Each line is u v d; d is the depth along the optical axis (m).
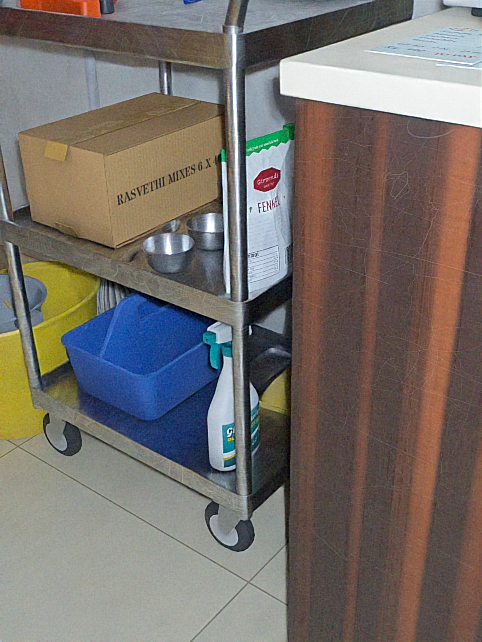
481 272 0.664
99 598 1.287
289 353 1.610
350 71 0.641
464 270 0.673
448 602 0.850
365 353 0.779
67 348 1.485
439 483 0.789
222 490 1.261
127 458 1.593
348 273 0.752
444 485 0.786
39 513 1.461
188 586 1.304
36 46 1.833
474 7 0.849
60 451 1.592
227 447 1.292
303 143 0.723
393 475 0.824
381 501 0.850
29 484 1.531
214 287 1.153
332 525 0.917
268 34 0.931
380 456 0.824
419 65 0.648
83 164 1.235
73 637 1.222
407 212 0.685
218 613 1.256
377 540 0.879
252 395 1.303
